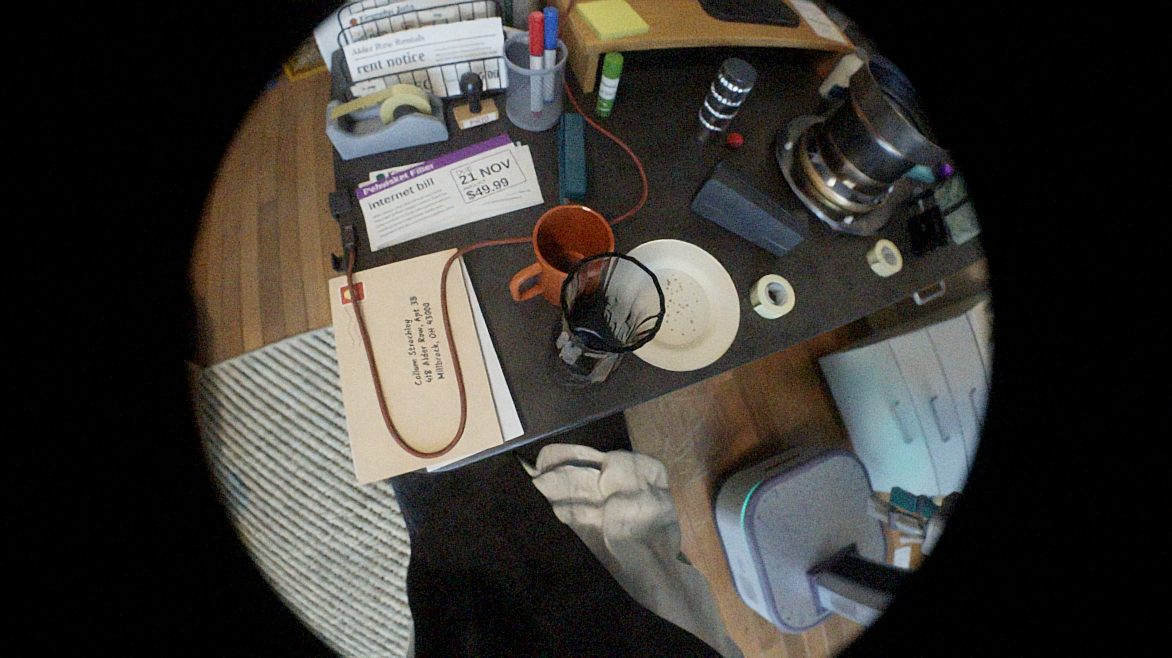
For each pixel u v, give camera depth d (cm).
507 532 55.4
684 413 116.6
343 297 37.7
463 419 35.7
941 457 83.0
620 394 40.9
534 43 40.0
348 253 41.1
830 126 46.5
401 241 42.1
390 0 42.5
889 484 103.3
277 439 97.9
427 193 43.5
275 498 93.4
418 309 38.5
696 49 59.1
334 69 48.5
